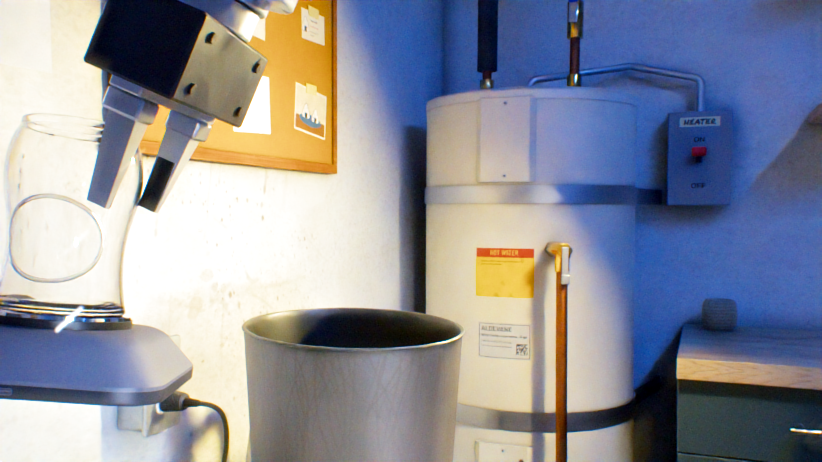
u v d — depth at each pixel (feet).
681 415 5.151
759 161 6.383
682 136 6.346
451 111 5.637
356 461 2.159
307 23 4.669
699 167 6.309
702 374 5.009
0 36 2.715
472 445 5.559
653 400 6.699
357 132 5.462
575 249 5.393
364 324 2.929
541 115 5.341
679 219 6.592
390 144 6.039
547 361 5.387
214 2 1.414
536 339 5.384
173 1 1.330
